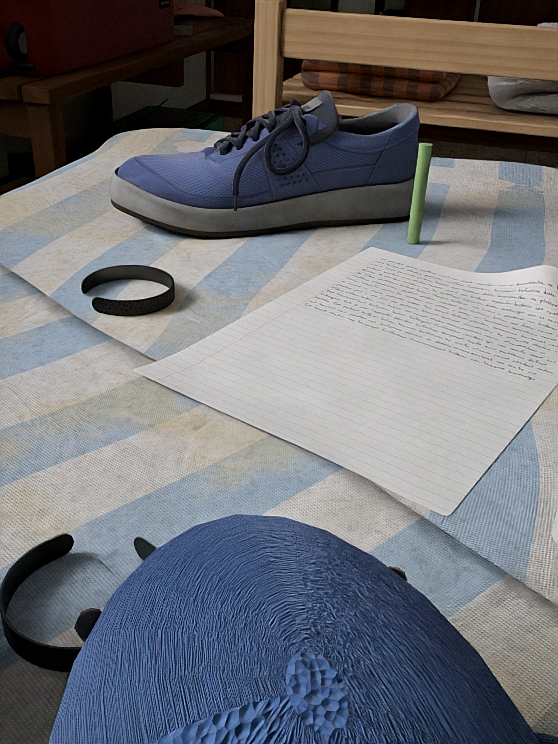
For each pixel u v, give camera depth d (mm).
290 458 420
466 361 525
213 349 525
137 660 184
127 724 170
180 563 215
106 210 756
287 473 409
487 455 433
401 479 411
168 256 664
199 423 445
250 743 157
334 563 211
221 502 387
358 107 1133
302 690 167
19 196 759
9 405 454
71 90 1303
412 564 356
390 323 570
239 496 391
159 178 693
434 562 358
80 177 829
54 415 446
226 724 162
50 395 464
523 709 293
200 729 162
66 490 390
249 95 2221
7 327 536
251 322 562
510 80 1116
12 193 772
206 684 171
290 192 717
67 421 442
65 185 801
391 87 1174
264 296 603
